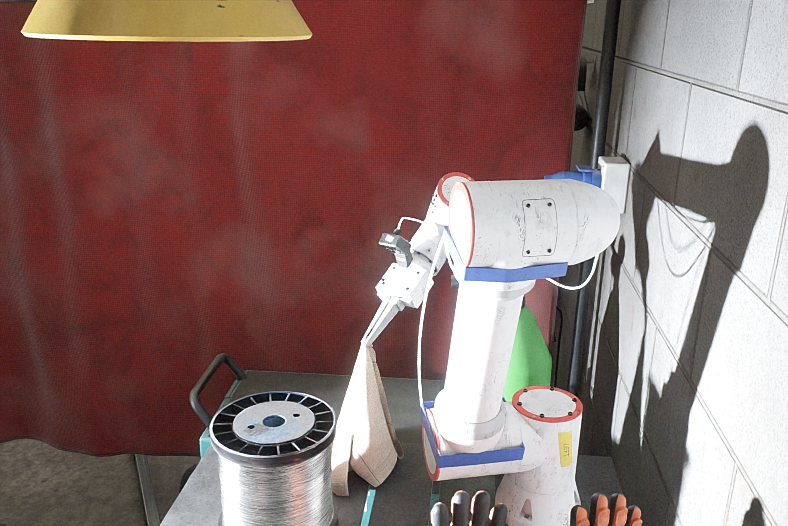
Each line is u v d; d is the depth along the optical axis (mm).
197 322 2104
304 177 1887
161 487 2685
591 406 2008
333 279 2003
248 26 706
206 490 1313
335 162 1886
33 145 1954
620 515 884
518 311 1014
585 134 2344
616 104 1861
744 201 967
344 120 1854
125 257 2045
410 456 1425
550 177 1719
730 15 1054
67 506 2573
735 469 954
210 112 1882
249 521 1120
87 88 1877
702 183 1145
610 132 1924
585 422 2091
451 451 1141
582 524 865
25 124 1935
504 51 1754
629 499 1522
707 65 1148
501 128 1806
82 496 2628
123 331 2120
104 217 1997
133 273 2062
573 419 1169
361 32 1795
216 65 1846
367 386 1313
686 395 1174
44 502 2592
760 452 878
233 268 2036
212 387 2165
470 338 1026
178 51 1847
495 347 1027
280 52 1785
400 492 1317
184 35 671
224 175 1948
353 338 2059
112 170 1966
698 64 1194
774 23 897
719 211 1061
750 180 950
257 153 1878
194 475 1355
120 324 2112
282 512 1111
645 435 1418
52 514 2531
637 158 1598
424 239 1384
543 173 1839
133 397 2193
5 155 1982
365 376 1312
